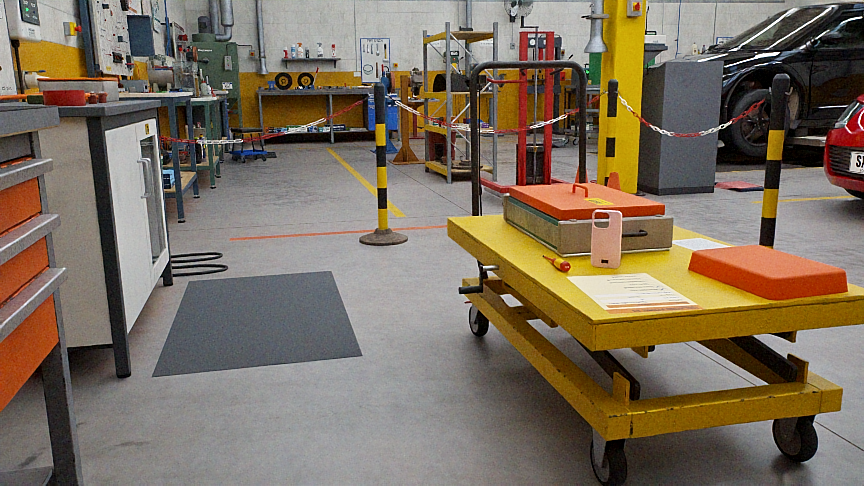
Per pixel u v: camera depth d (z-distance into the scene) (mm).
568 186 2415
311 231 4614
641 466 1730
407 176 7354
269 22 11939
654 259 1926
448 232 2581
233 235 4527
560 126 13486
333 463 1765
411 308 2981
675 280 1719
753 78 8013
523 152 5410
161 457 1810
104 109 2120
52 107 1309
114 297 2255
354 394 2157
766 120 7687
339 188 6558
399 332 2692
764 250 1798
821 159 8355
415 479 1687
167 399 2147
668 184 5835
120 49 5346
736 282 1650
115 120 2348
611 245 1827
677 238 2179
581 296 1601
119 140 2400
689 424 1573
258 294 3207
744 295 1591
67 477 1417
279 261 3828
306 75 11792
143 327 2801
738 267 1648
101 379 2305
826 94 7749
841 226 4503
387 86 9942
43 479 1365
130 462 1790
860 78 7806
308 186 6724
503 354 2457
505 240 2190
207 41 11232
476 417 1995
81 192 2175
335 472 1724
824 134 8149
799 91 7656
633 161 5815
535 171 5522
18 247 1088
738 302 1542
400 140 12164
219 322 2832
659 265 1862
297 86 12251
